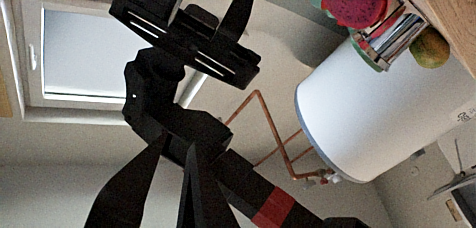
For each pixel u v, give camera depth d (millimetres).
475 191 2162
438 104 677
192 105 1319
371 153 879
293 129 2007
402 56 701
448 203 2167
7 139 1033
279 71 1291
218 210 122
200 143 266
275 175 2337
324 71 993
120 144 1424
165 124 268
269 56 1167
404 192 2813
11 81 779
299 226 242
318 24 1067
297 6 947
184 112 295
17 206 1136
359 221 264
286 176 2403
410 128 763
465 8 222
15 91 824
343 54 918
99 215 82
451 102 656
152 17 210
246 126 1711
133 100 281
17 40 740
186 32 218
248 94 1389
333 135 930
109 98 1196
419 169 2681
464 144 1375
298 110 1058
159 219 1578
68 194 1343
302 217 251
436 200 2469
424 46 367
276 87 1412
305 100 1042
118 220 84
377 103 790
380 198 3078
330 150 956
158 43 217
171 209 1662
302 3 939
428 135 768
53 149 1242
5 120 926
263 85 1357
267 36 1050
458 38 276
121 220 85
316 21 1048
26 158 1222
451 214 2129
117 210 86
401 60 706
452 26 246
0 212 1078
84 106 1144
